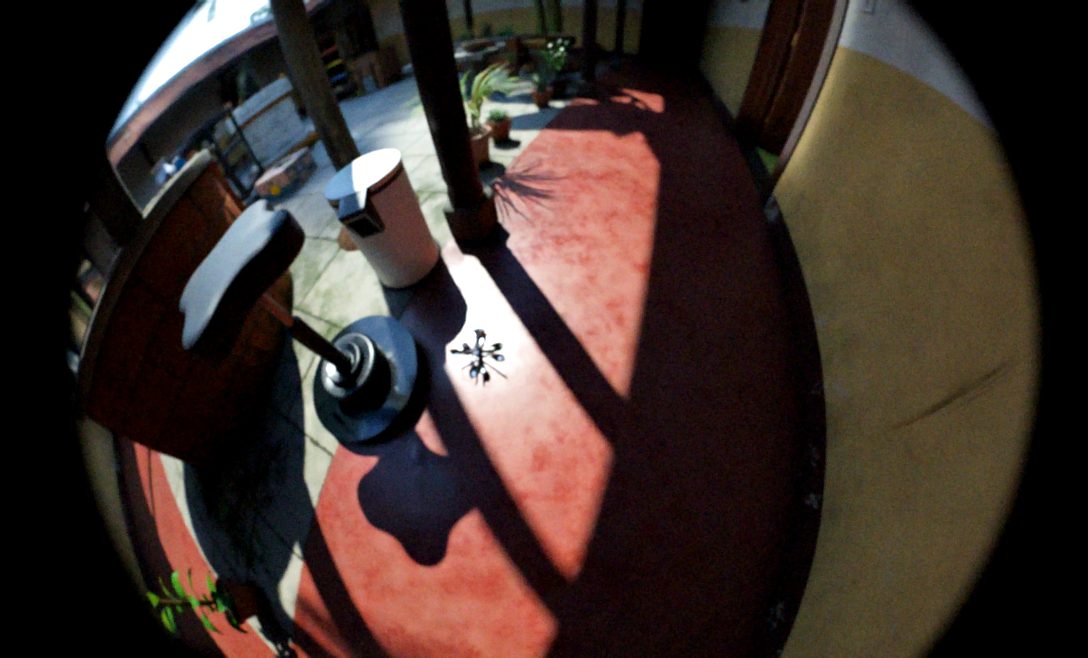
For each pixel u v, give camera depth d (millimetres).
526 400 757
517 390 770
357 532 565
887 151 316
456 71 528
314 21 2377
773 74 1087
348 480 634
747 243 1055
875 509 287
